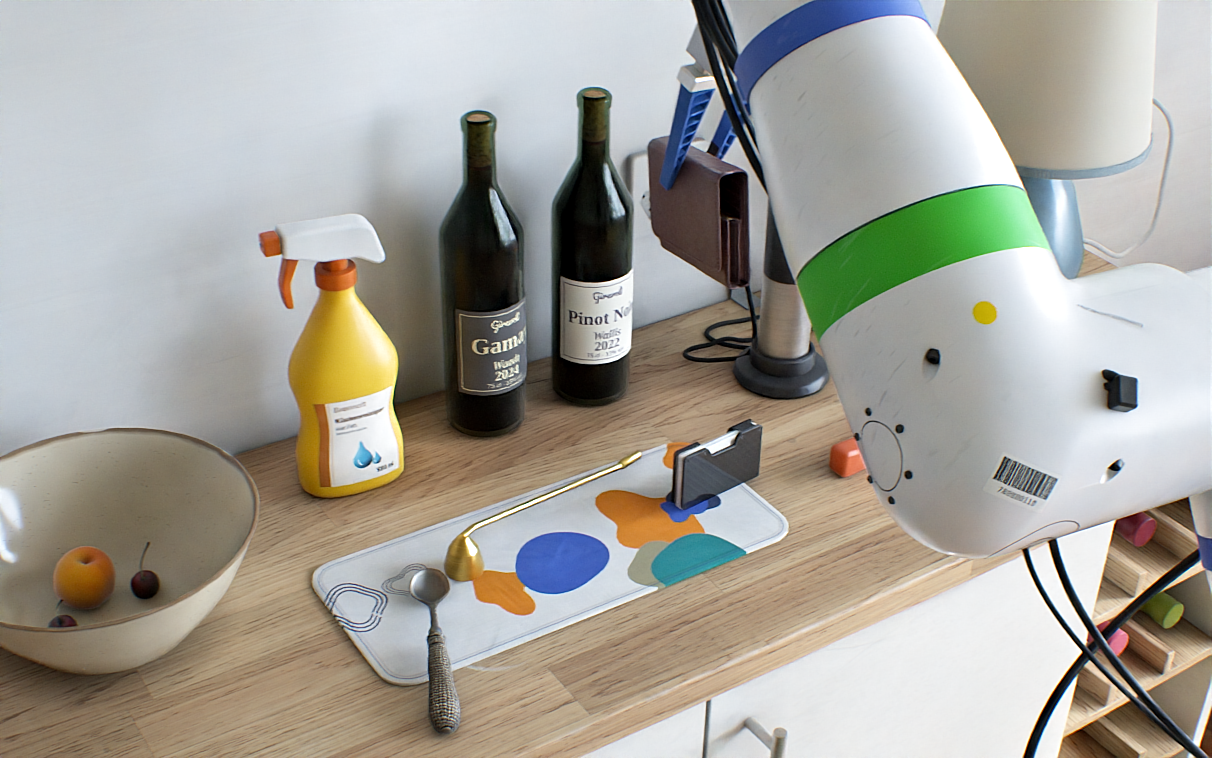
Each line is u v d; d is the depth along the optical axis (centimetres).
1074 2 141.0
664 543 133.6
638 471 142.3
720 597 128.3
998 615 141.9
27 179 121.8
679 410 151.3
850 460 141.3
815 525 136.5
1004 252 75.4
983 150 77.6
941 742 147.0
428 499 138.8
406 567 130.4
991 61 146.0
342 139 135.6
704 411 151.2
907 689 139.2
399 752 113.3
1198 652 175.4
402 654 121.5
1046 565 142.5
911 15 80.8
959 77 80.4
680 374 156.6
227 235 133.8
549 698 118.3
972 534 74.9
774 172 81.1
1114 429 74.4
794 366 153.0
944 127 77.2
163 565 128.7
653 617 126.2
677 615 126.4
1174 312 77.4
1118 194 199.6
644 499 138.8
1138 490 76.8
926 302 74.7
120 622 109.4
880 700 137.6
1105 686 167.2
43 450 127.6
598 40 145.3
